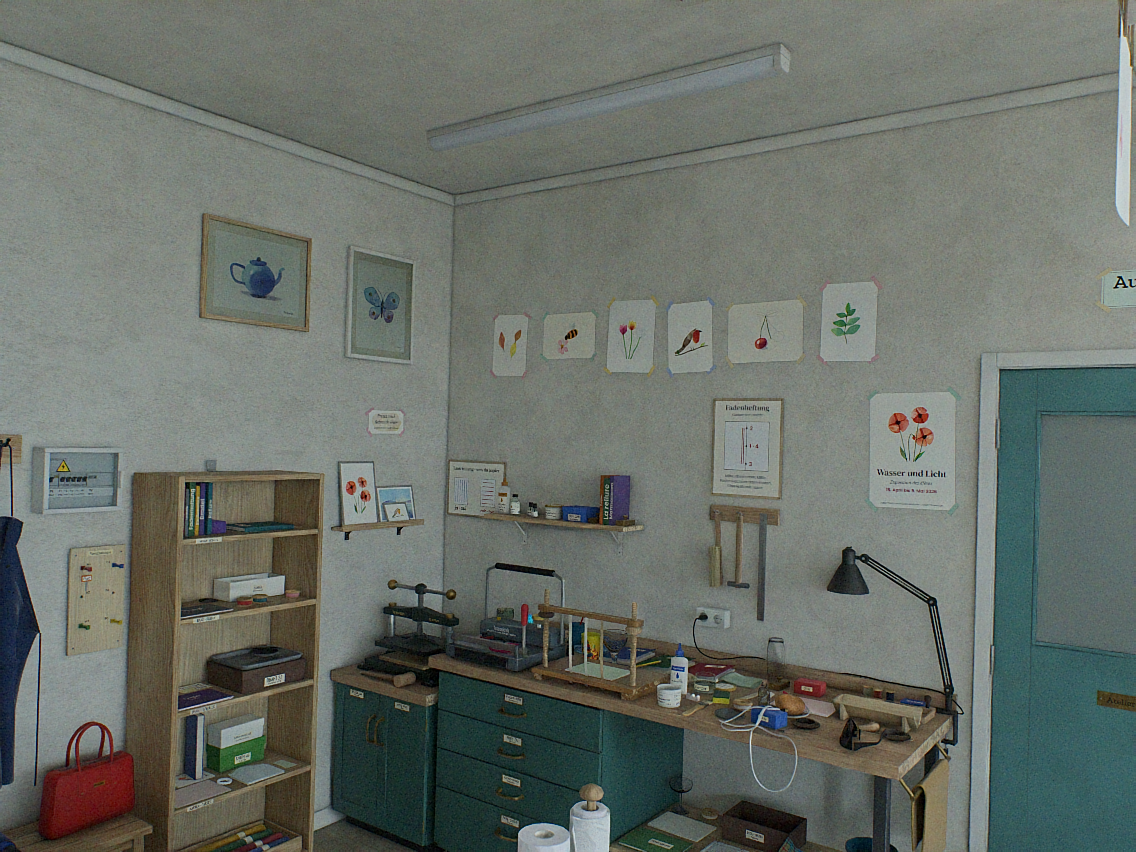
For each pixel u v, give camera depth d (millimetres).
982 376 3104
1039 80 2970
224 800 3584
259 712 3708
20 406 2973
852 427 3381
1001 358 3070
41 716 3044
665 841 3258
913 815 2734
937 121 3226
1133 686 2839
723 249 3714
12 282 2946
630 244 3984
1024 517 3033
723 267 3712
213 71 3091
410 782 3741
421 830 3687
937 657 3183
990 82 2998
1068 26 2587
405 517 4311
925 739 2802
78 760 2940
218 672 3427
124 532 3263
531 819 3366
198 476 3150
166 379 3382
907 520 3255
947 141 3204
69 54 2983
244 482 3631
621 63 2930
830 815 3396
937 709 3098
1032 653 3009
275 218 3757
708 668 3501
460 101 3305
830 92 3122
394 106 3375
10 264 2941
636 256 3964
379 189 4216
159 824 3114
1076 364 2938
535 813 3356
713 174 3750
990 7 2488
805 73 2968
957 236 3177
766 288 3598
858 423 3368
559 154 3893
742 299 3659
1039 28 2604
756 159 3637
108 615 3195
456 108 3377
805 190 3512
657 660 3621
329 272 3989
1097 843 2887
